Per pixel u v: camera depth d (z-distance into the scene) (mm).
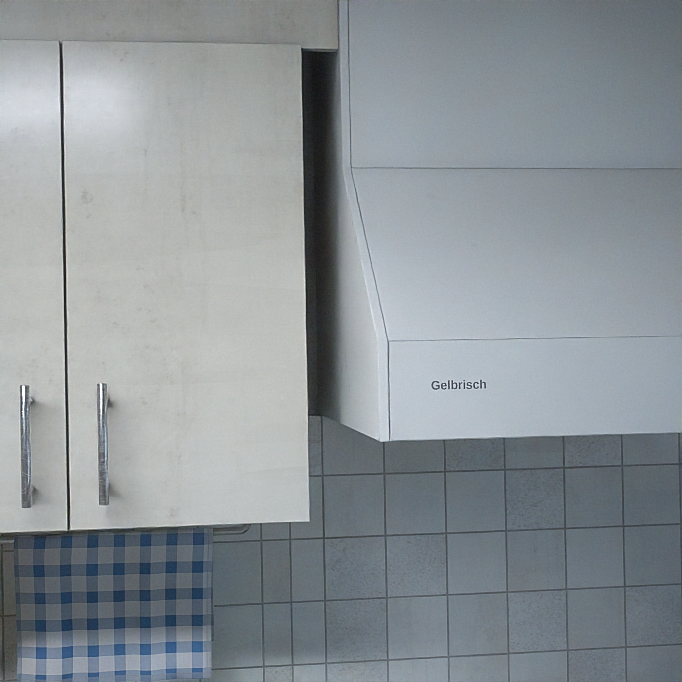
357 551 1915
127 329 1518
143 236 1522
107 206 1516
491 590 1945
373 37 1576
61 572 1760
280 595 1898
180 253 1528
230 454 1534
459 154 1590
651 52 1628
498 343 1318
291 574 1902
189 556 1787
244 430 1537
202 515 1528
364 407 1404
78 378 1509
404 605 1925
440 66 1588
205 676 1790
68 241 1509
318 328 1886
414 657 1926
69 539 1764
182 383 1526
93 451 1510
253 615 1892
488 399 1315
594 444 1971
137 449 1518
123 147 1520
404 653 1924
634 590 1978
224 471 1532
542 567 1957
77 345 1509
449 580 1935
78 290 1510
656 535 1984
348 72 1571
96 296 1513
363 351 1404
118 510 1514
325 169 1754
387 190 1535
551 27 1609
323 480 1910
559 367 1327
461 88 1591
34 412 1501
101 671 1768
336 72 1608
